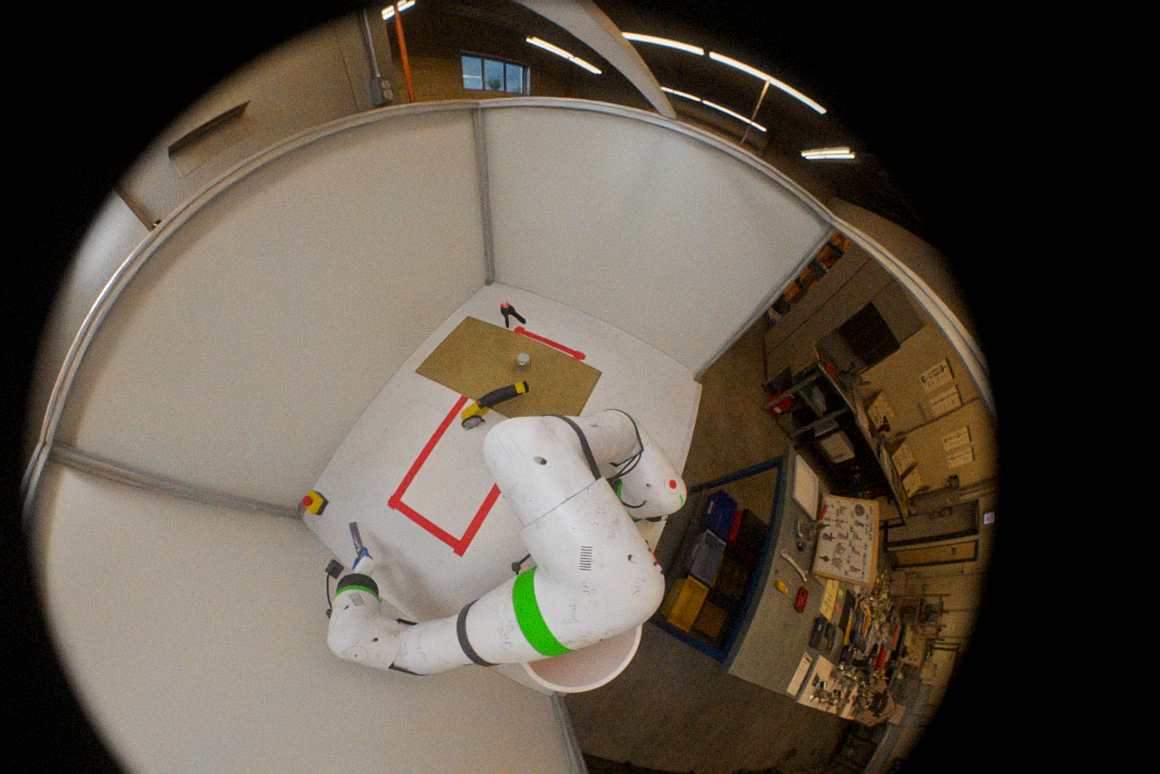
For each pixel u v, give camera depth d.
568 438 0.275
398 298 0.681
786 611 0.554
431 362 0.901
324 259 0.378
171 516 0.219
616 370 0.886
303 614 0.369
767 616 0.562
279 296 0.341
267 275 0.282
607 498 0.231
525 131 0.319
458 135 0.323
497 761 0.270
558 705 0.513
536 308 0.984
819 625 0.483
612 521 0.220
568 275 0.839
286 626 0.305
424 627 0.362
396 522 0.739
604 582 0.204
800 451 1.714
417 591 0.682
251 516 0.493
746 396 1.881
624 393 0.857
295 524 0.673
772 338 1.908
